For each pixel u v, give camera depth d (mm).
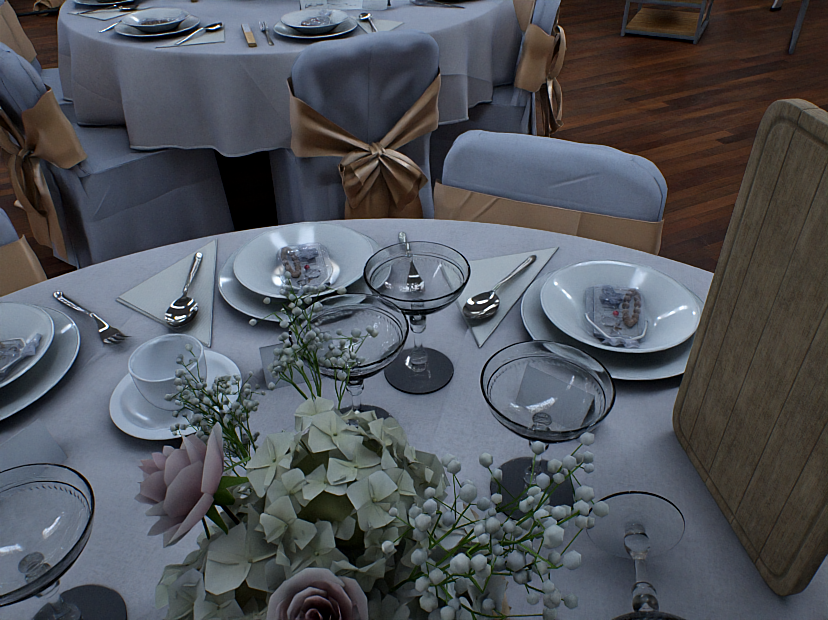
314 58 1731
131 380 813
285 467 403
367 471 403
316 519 397
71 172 1932
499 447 743
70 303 956
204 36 2011
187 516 412
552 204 1245
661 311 898
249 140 2019
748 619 585
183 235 2282
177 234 2260
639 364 832
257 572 416
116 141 2132
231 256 1024
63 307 962
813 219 499
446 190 1310
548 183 1230
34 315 889
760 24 4601
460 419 777
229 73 1901
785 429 558
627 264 951
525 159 1227
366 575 406
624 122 3321
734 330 614
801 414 536
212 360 840
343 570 385
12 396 813
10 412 773
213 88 1922
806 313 517
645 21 4484
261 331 911
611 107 3478
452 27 2057
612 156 1186
